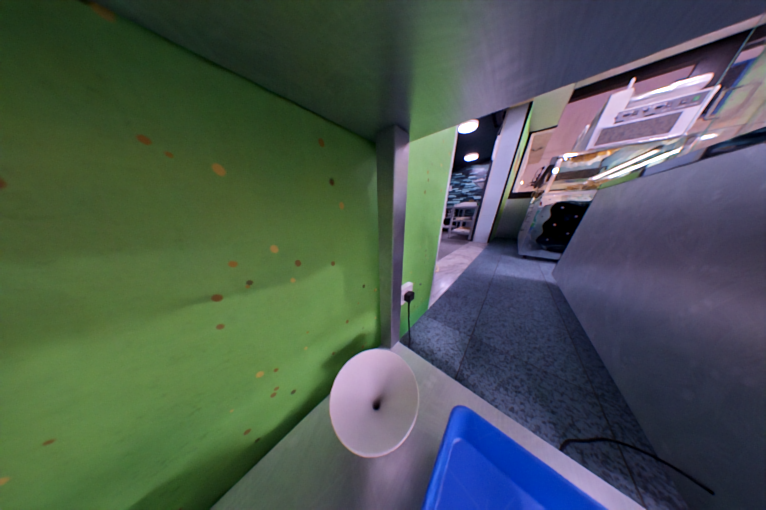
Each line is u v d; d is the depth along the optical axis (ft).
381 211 0.870
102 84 0.310
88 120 0.310
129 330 0.416
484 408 0.922
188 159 0.412
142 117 0.350
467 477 0.678
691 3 0.283
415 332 2.145
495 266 4.824
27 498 0.372
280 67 0.404
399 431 0.645
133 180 0.362
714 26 0.318
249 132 0.483
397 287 1.090
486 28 0.320
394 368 0.921
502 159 7.145
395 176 0.746
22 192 0.285
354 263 0.996
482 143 8.479
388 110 0.573
